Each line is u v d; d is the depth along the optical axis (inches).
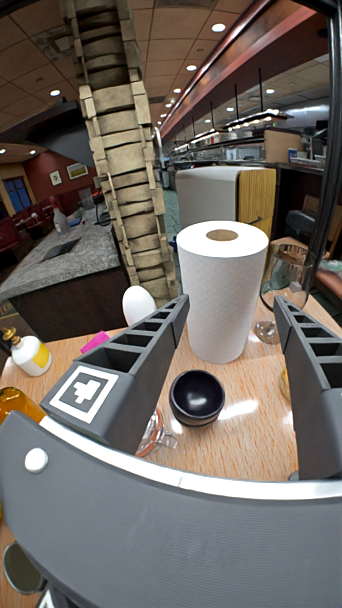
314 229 13.32
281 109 104.17
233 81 57.97
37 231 188.58
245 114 142.36
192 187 44.07
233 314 9.83
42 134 14.79
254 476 7.35
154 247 22.50
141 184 17.39
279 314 3.60
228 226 10.14
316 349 2.31
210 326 10.80
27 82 41.60
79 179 233.14
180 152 191.26
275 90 73.75
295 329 2.67
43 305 27.92
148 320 3.64
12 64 25.90
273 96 85.02
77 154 17.81
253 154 233.11
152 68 63.26
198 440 9.61
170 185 270.29
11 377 14.18
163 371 3.20
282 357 12.84
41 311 28.62
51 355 15.99
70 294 27.67
